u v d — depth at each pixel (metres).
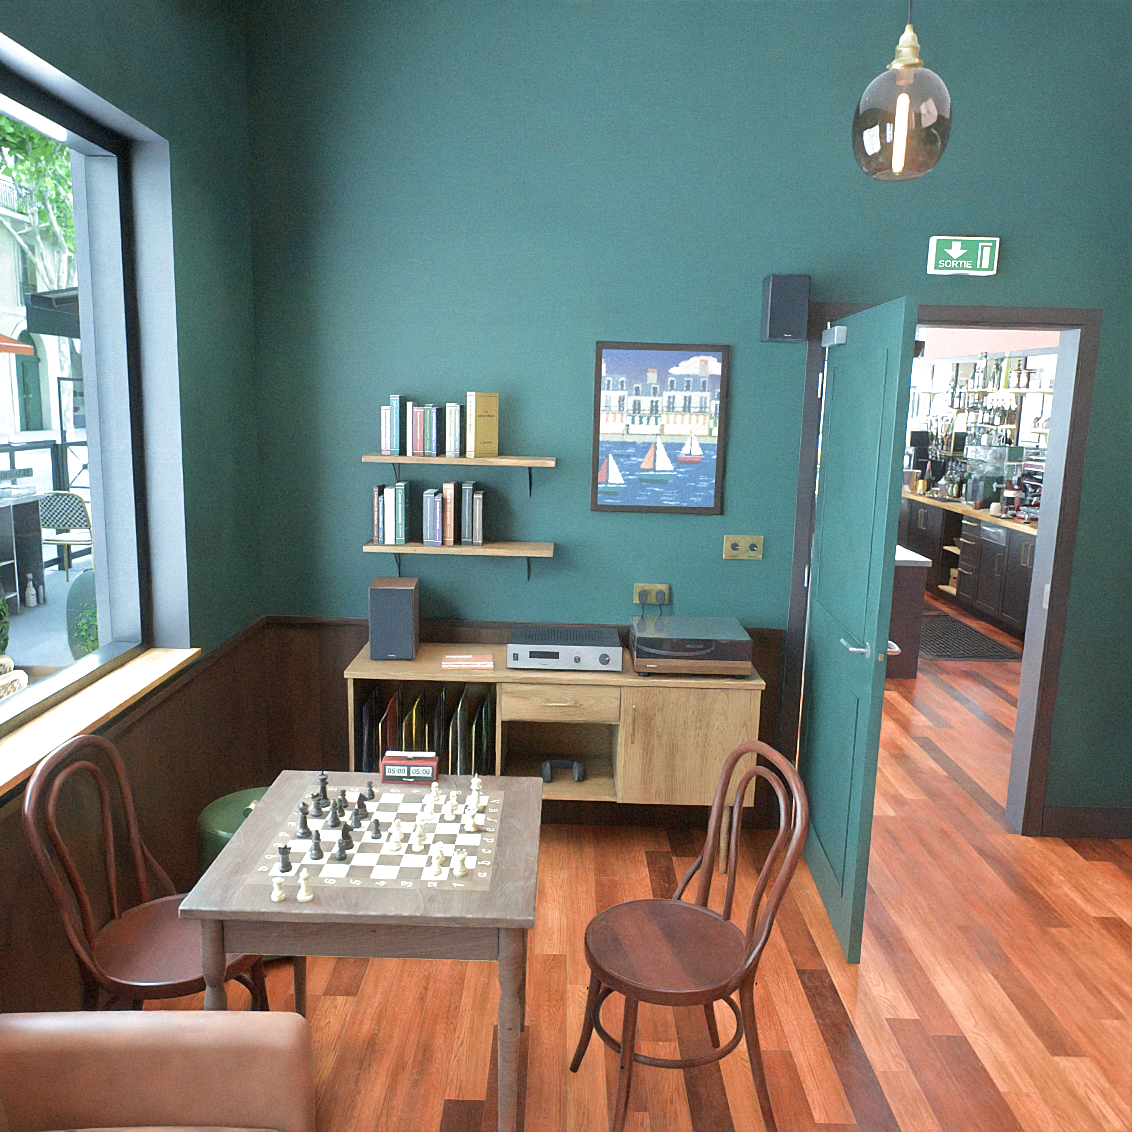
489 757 3.792
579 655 3.478
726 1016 2.781
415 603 3.573
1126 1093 2.510
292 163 3.571
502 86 3.519
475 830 2.283
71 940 2.102
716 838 2.512
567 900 3.399
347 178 3.579
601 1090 2.470
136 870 2.446
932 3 3.459
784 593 3.841
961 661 6.743
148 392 2.982
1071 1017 2.818
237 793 3.158
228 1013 1.812
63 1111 1.776
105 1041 1.763
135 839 2.448
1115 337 3.658
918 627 6.217
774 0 3.461
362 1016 2.738
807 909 3.381
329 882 2.027
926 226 3.593
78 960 2.145
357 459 3.761
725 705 3.439
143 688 2.714
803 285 3.450
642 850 3.791
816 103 3.521
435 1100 2.420
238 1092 1.786
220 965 1.973
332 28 3.489
